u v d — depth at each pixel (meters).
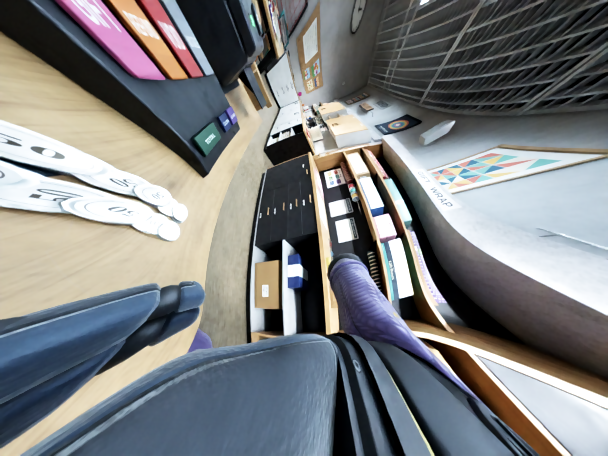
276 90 3.943
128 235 0.125
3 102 0.120
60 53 0.132
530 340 0.878
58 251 0.109
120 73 0.136
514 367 0.656
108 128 0.141
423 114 2.338
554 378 0.645
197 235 0.202
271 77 3.702
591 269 0.744
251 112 0.456
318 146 2.953
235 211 1.616
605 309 0.696
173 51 0.184
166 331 0.063
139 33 0.156
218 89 0.251
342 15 3.515
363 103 3.327
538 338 0.850
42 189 0.109
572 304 0.721
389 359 0.060
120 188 0.126
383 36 3.487
